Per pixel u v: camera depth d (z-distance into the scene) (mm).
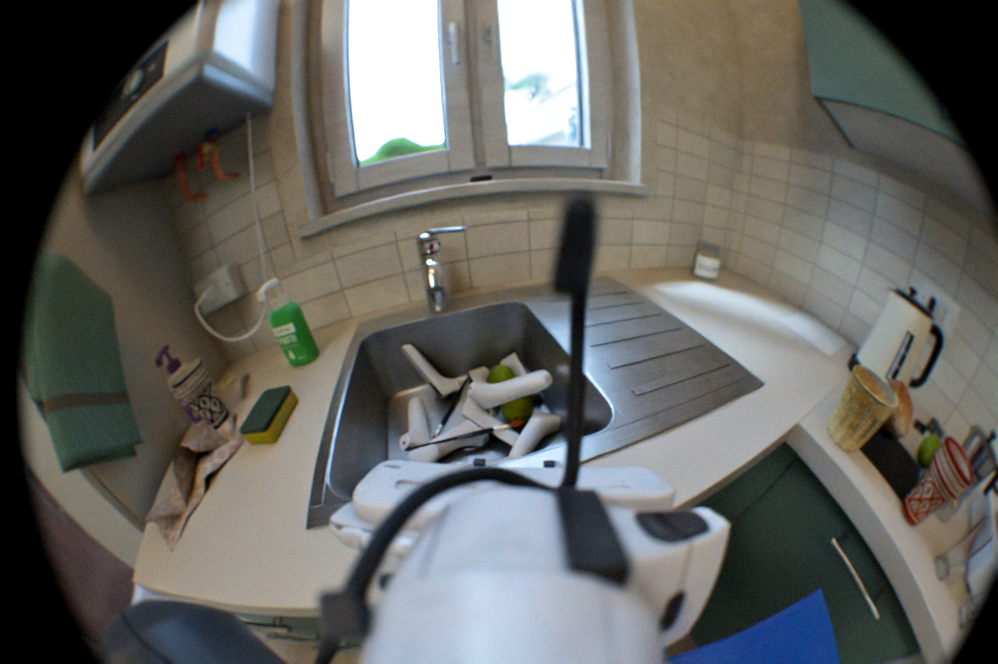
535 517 79
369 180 487
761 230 645
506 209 565
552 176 632
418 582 53
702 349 412
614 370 378
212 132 149
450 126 465
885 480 168
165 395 272
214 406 305
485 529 72
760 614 351
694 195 642
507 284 664
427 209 511
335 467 282
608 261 717
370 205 448
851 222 330
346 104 341
